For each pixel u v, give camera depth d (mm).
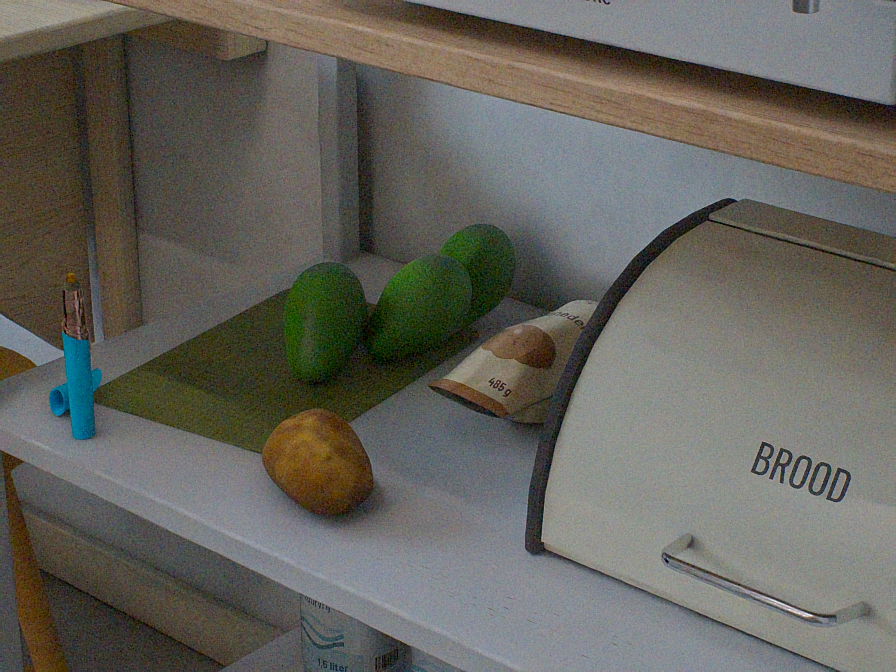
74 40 1627
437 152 1695
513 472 1387
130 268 2012
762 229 1305
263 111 1826
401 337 1529
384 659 1705
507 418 1421
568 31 1012
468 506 1342
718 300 1247
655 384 1231
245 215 1887
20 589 1720
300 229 1841
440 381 1434
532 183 1634
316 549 1288
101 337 2102
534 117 1612
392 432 1445
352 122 1717
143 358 1566
